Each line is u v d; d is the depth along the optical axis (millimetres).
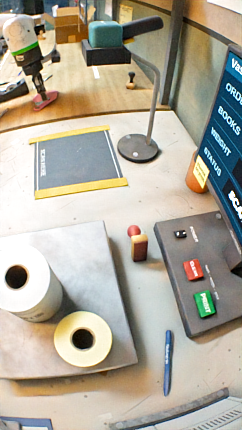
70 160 668
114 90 902
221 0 363
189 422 270
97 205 590
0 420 293
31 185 619
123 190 617
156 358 405
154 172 654
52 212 576
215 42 482
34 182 622
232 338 421
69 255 465
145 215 578
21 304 309
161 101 836
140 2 822
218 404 307
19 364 345
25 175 638
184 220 536
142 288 484
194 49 591
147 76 1041
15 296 314
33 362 350
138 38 1004
